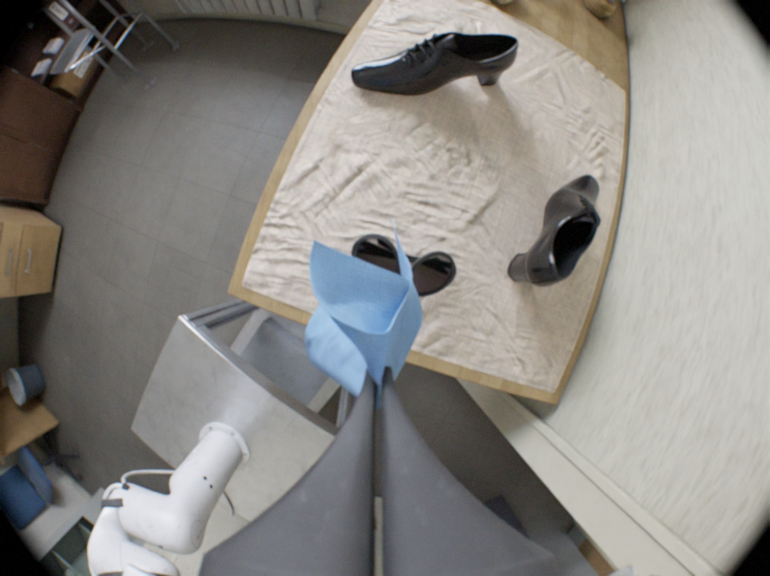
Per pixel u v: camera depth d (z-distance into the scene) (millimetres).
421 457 73
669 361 291
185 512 286
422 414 1381
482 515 55
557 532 1568
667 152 361
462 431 1407
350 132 420
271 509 55
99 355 1200
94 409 1207
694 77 263
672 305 315
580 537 1435
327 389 1181
